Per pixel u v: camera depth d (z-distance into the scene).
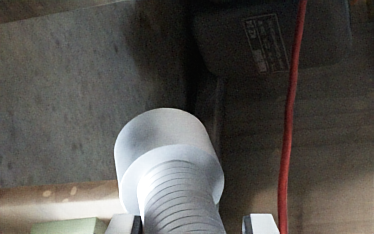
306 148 1.217
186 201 0.137
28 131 0.712
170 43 1.293
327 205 1.125
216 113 1.277
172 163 0.149
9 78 0.685
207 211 0.134
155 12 1.217
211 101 1.296
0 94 0.665
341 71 1.306
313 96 1.291
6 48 0.685
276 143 1.250
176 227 0.128
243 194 1.203
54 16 0.803
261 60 0.983
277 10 0.886
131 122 0.163
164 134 0.152
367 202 1.101
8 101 0.678
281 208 0.682
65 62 0.820
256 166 1.233
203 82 1.338
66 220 0.451
